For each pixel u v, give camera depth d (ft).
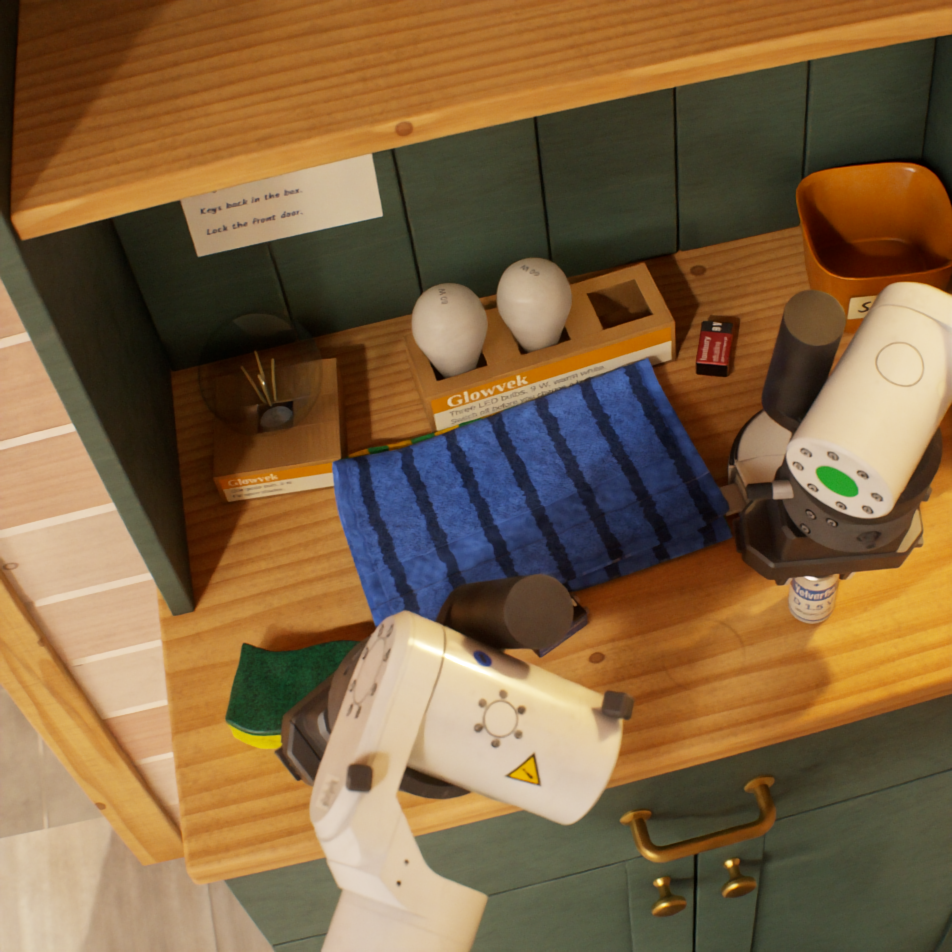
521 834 3.552
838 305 2.637
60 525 4.555
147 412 3.606
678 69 2.711
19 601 4.759
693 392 3.914
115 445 3.141
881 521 2.840
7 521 4.480
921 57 3.831
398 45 2.788
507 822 3.481
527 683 2.289
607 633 3.513
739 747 3.356
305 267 3.920
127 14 2.940
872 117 3.963
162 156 2.660
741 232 4.199
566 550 3.599
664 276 4.164
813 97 3.862
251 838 3.273
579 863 3.777
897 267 4.104
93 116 2.751
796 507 2.949
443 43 2.779
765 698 3.378
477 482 3.738
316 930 3.746
